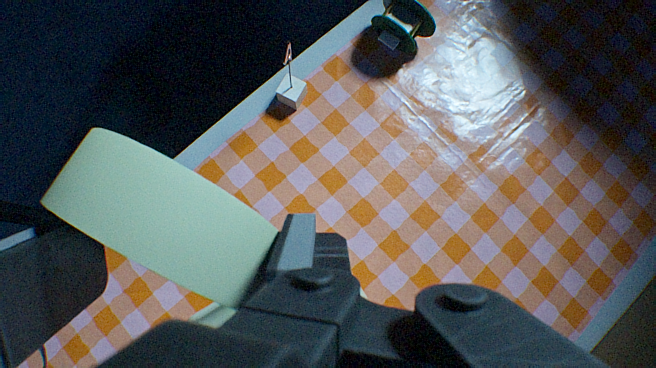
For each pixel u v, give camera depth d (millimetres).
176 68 1333
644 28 469
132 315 399
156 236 67
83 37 1364
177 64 1336
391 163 432
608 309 398
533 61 458
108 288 405
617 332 389
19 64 1345
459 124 440
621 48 462
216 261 73
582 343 391
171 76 1326
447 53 461
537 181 426
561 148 435
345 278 53
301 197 425
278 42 1351
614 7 475
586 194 423
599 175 428
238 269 77
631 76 455
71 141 1279
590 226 416
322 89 451
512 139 437
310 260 64
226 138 440
